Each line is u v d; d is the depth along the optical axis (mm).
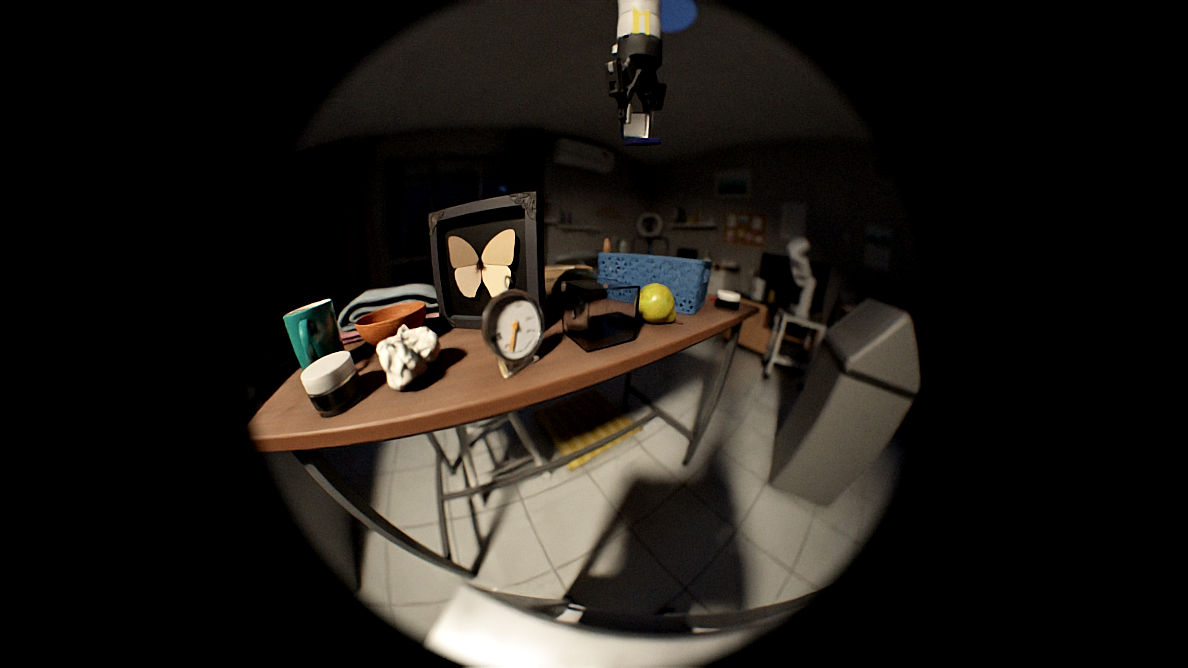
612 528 538
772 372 1408
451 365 211
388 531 155
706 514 534
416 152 1264
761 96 680
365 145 831
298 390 102
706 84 798
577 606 212
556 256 2188
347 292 1249
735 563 323
